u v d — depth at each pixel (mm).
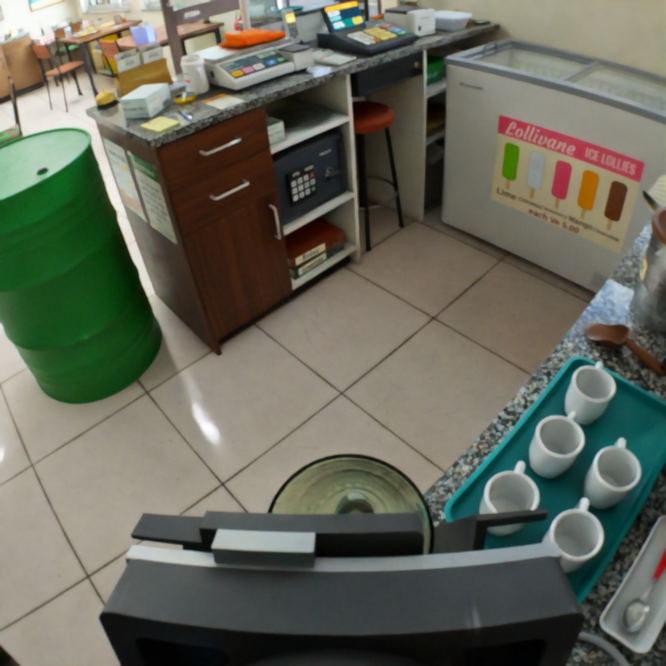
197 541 107
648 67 1732
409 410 1629
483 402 1612
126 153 1611
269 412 1690
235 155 1551
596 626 344
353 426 1607
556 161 1761
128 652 86
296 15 1982
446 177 2253
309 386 1762
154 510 1424
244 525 107
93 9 6157
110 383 1789
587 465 479
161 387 1827
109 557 1298
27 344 1603
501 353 1769
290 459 1534
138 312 1828
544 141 1760
